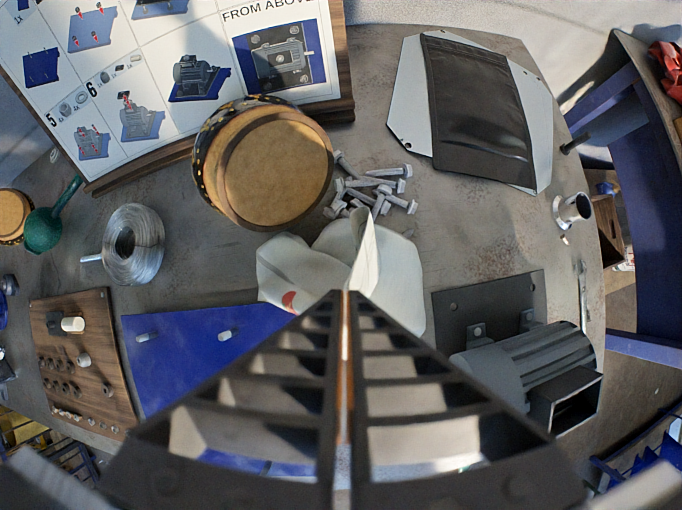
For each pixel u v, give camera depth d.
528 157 0.279
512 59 0.296
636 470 0.692
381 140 0.296
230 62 0.215
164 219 0.305
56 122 0.191
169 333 0.269
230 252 0.297
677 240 0.235
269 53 0.215
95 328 0.294
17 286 0.320
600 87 0.306
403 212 0.290
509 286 0.273
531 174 0.278
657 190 0.267
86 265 0.311
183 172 0.308
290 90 0.257
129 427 0.282
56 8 0.093
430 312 0.282
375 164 0.295
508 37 0.300
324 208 0.282
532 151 0.277
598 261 0.270
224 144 0.168
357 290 0.107
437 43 0.294
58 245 0.319
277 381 0.052
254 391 0.053
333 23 0.194
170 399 0.264
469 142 0.280
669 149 0.201
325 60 0.230
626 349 0.344
